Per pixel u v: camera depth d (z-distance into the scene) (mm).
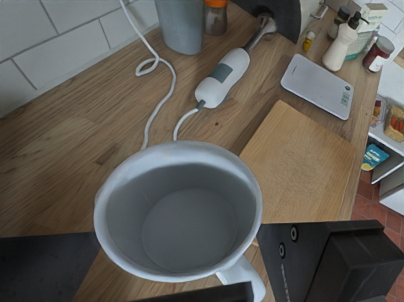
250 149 474
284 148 513
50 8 339
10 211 305
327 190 513
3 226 297
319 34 825
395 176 1720
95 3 392
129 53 473
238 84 562
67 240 87
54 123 366
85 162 361
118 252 105
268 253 131
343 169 562
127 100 429
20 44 327
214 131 479
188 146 137
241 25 662
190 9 559
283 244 110
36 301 73
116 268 322
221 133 484
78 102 394
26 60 342
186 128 455
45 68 370
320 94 652
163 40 523
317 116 633
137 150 399
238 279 133
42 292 75
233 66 511
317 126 588
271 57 658
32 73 357
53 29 355
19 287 65
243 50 546
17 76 342
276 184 465
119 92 430
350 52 788
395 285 1568
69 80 403
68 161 352
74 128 374
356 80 798
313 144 555
